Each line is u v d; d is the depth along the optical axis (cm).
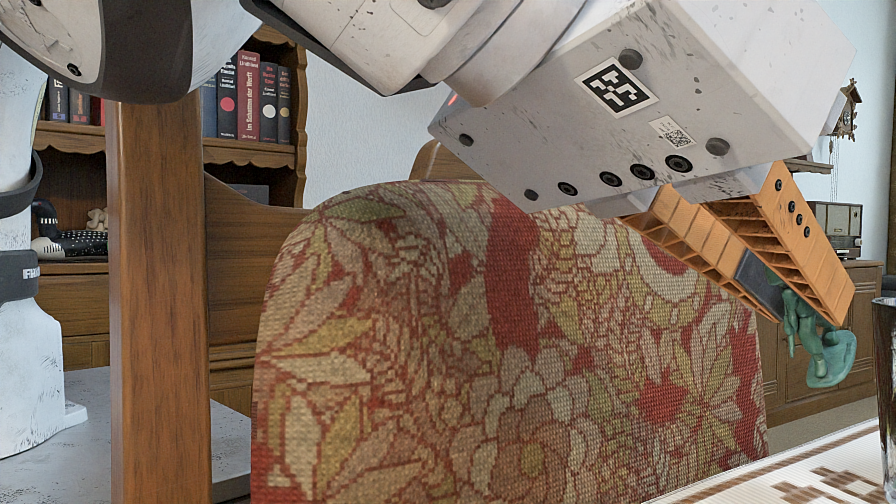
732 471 31.5
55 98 134.4
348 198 30.3
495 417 30.3
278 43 160.8
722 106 15.9
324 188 202.9
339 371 26.7
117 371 28.1
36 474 40.9
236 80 156.1
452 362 29.1
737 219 22.1
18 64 42.4
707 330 40.7
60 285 129.0
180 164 28.9
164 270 28.1
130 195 27.6
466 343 29.7
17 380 45.4
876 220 449.7
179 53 20.9
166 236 28.3
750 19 15.1
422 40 16.5
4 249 44.7
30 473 41.0
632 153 19.6
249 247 31.4
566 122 20.0
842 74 16.4
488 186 35.4
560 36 17.8
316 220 29.0
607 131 19.3
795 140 15.7
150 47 20.0
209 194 30.5
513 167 24.5
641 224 25.6
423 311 28.6
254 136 158.8
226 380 148.9
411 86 20.7
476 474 29.4
